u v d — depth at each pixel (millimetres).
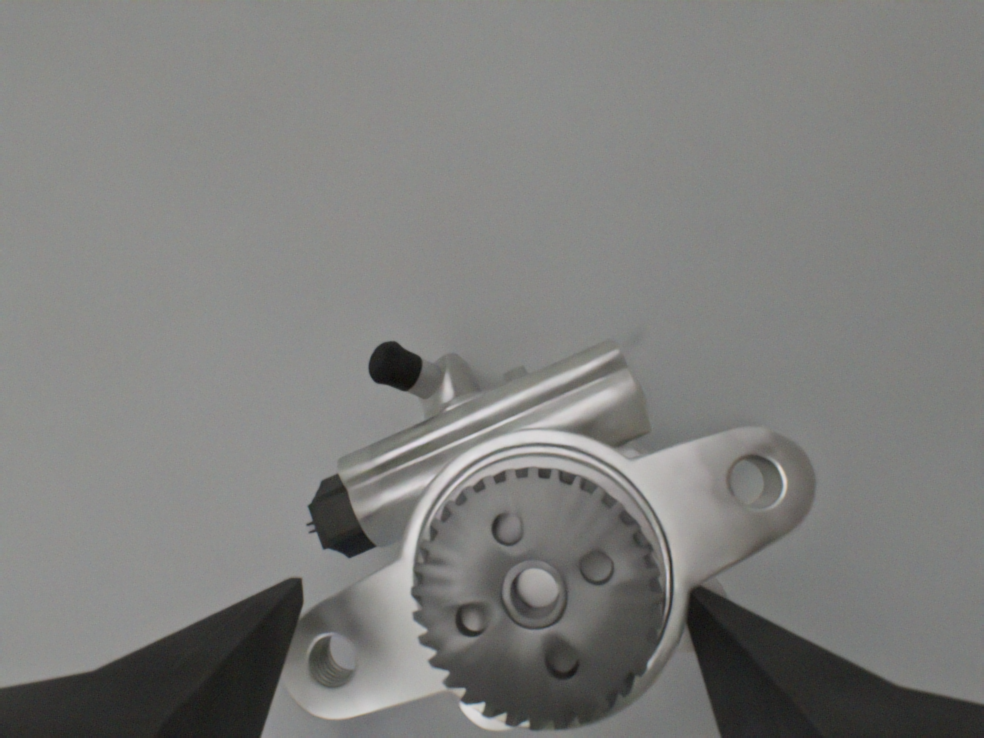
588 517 105
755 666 92
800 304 216
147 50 268
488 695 102
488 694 102
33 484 244
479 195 238
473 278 233
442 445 146
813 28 230
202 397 240
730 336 217
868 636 197
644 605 101
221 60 262
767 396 213
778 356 214
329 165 248
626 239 228
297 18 261
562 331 225
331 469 229
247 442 235
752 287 219
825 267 217
